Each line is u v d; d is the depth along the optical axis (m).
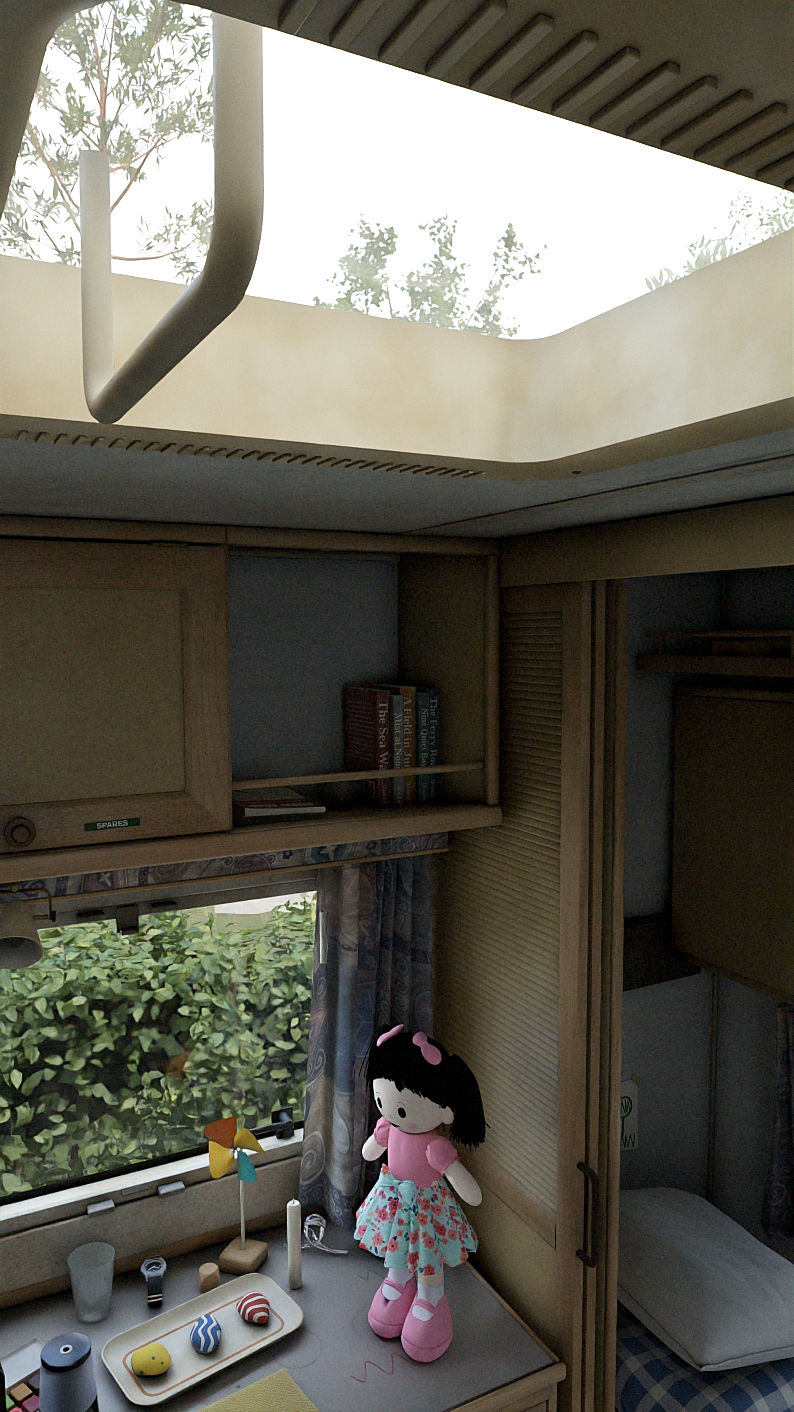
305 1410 1.210
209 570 1.200
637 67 0.199
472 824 1.407
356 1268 1.505
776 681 1.924
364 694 1.524
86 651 1.144
